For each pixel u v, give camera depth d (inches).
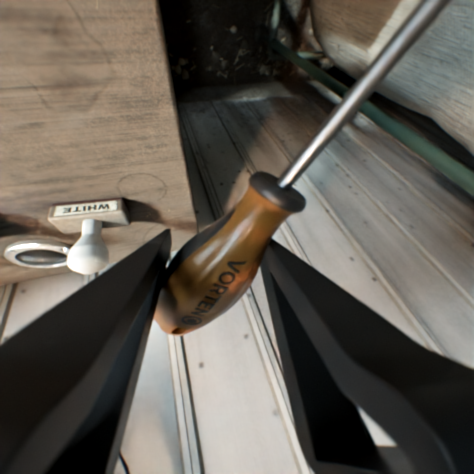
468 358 11.54
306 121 26.56
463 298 13.54
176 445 9.10
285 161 21.44
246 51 29.20
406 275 14.38
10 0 3.52
